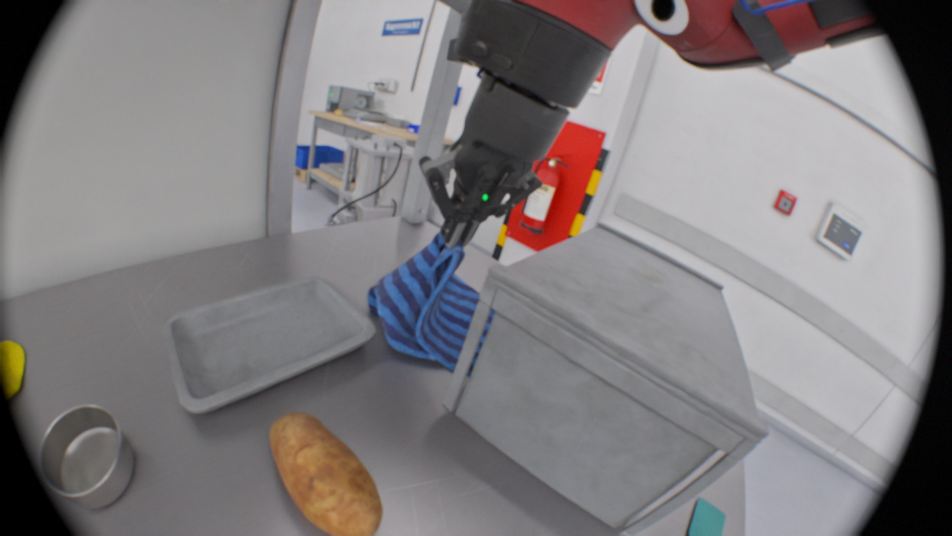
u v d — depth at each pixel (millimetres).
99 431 118
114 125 217
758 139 1339
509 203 303
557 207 1848
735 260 1576
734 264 1584
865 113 775
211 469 151
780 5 93
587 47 159
